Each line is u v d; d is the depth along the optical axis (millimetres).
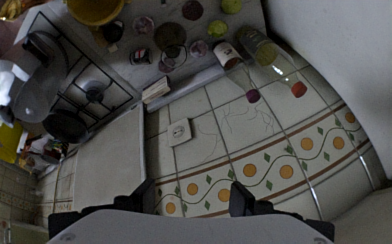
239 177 317
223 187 322
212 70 502
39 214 682
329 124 264
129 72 475
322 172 230
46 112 284
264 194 273
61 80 337
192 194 345
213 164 362
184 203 341
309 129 287
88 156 592
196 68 519
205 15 371
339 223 136
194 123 453
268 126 343
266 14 401
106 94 542
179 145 438
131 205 72
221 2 343
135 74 487
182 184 371
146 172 419
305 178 246
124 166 456
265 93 390
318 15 193
